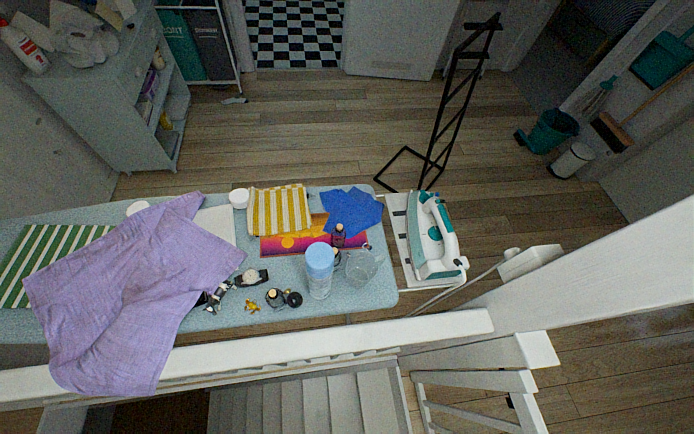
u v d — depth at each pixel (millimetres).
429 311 1548
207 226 733
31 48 1176
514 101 2599
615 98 1858
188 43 1998
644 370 1470
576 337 1532
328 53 2791
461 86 1347
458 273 676
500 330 615
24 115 1248
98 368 523
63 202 1415
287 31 2949
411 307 1553
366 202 797
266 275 643
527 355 542
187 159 1976
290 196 794
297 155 2069
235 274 677
